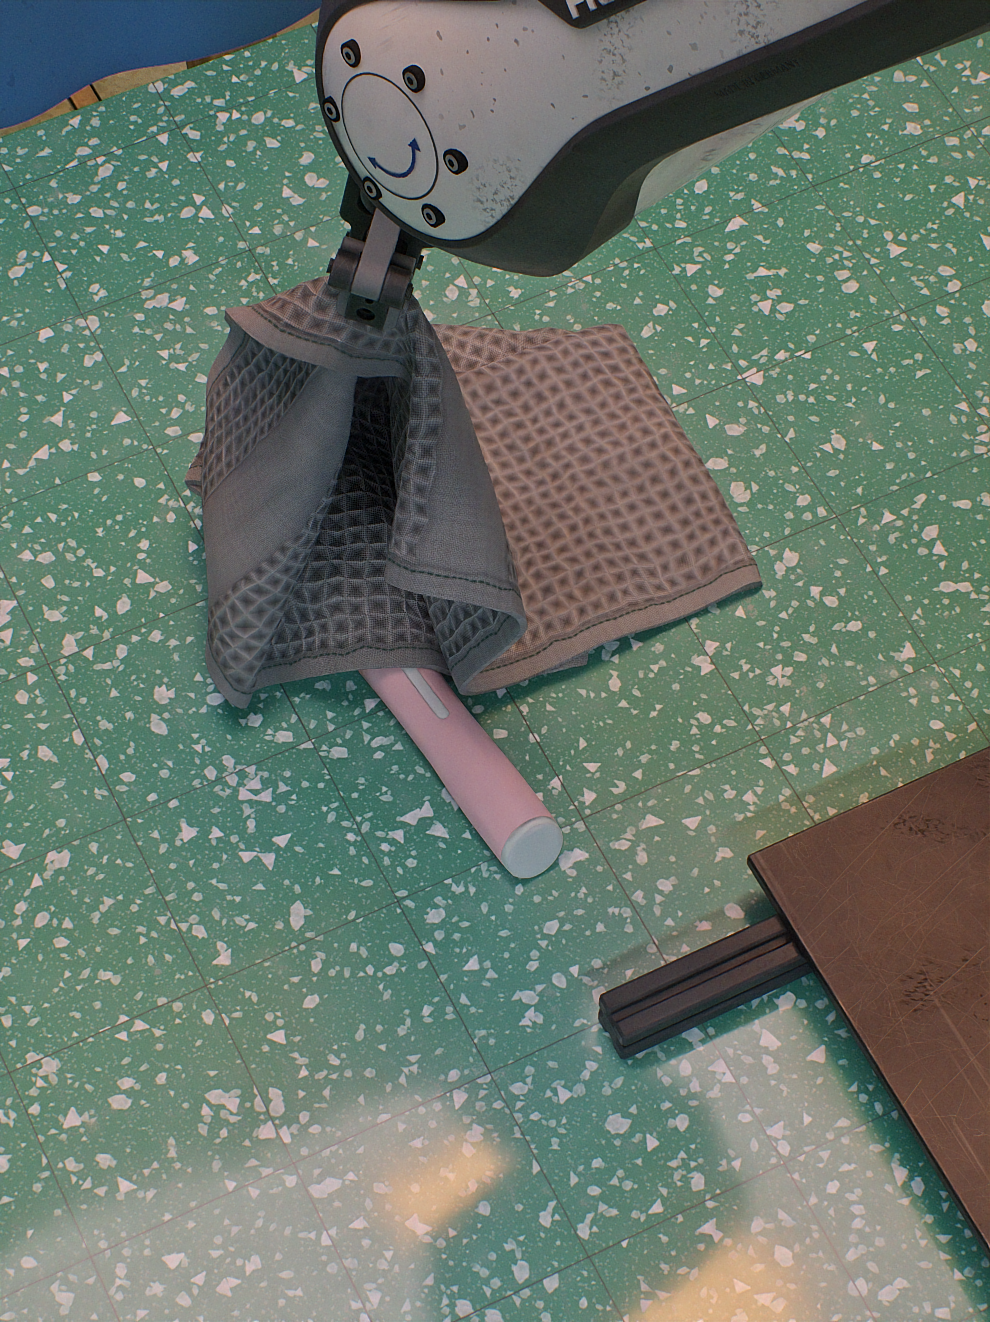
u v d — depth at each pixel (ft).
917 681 3.828
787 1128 3.504
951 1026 3.477
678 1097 3.526
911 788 3.646
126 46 4.350
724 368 4.096
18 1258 3.426
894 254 4.200
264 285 4.178
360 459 3.855
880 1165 3.479
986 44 4.409
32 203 4.260
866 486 3.990
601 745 3.781
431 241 2.408
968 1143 3.400
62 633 3.875
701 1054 3.555
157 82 4.381
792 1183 3.468
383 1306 3.393
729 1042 3.563
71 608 3.896
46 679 3.838
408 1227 3.443
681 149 2.235
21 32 4.199
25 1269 3.419
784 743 3.781
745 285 4.172
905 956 3.526
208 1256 3.426
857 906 3.561
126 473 4.009
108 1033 3.575
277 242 4.219
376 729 3.796
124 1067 3.551
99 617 3.888
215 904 3.665
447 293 4.168
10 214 4.249
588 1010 3.586
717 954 3.551
